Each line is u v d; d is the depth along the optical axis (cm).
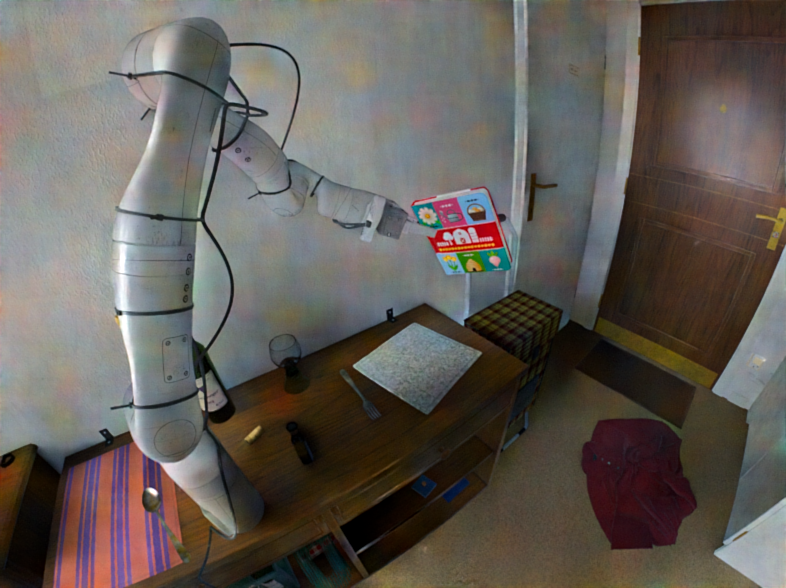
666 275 143.2
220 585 42.9
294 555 81.5
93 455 54.1
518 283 141.1
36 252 40.4
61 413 51.2
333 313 90.0
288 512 47.7
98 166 43.2
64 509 40.8
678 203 125.7
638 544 79.3
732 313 115.5
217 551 40.2
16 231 36.7
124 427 62.6
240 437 62.5
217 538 42.2
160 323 27.1
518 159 110.4
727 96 86.5
